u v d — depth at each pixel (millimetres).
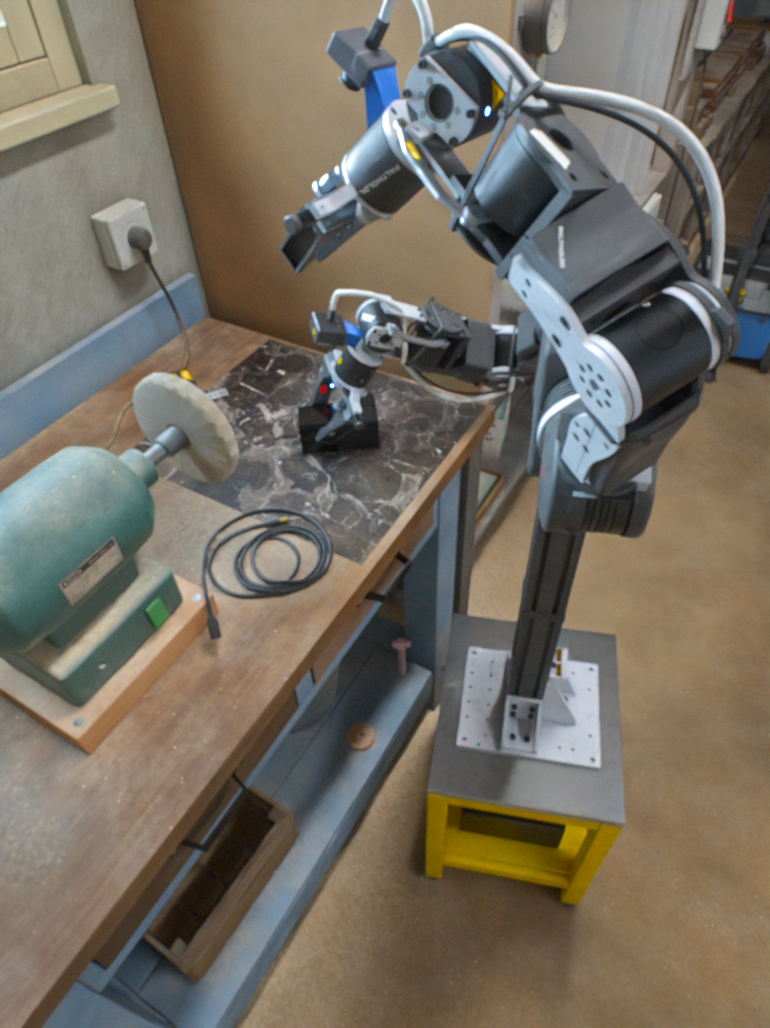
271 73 1010
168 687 807
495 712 1221
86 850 683
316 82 983
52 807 714
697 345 401
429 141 465
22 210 1016
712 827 1531
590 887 1457
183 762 742
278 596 893
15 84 965
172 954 1227
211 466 836
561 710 1171
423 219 1035
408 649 1604
